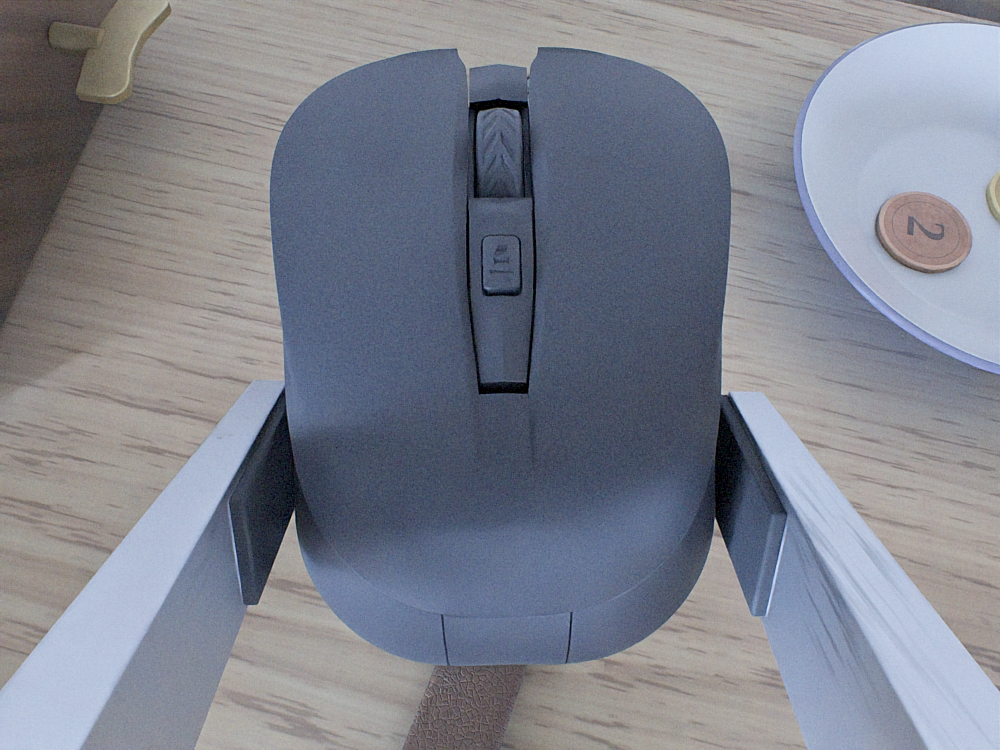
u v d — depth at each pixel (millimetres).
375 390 109
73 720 71
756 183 235
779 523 105
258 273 216
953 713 74
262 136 234
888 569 92
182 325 209
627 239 117
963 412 209
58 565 183
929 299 213
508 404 107
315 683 176
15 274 206
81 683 74
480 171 125
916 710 74
